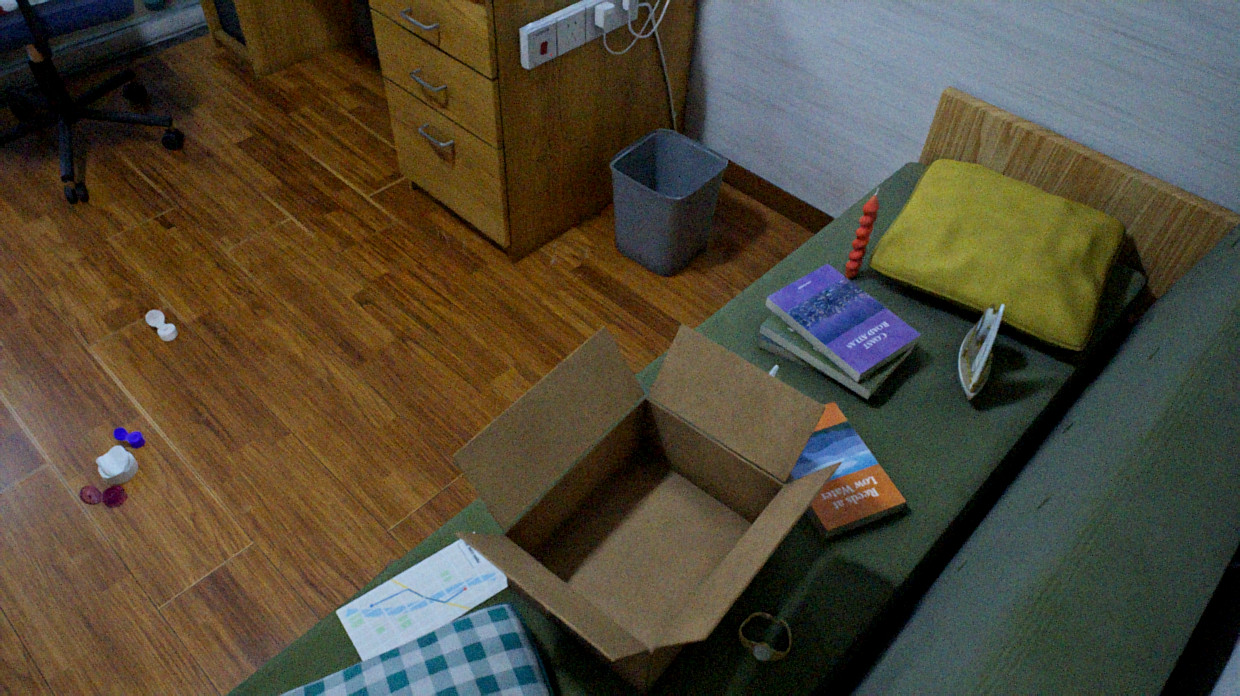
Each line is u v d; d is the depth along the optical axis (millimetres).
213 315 2092
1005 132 1786
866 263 1670
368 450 1846
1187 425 881
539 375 2002
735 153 2432
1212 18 1479
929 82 1906
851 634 1173
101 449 1824
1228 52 1488
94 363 1979
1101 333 1576
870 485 1298
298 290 2159
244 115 2656
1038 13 1672
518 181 2084
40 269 2177
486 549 993
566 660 1130
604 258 2279
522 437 1123
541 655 1133
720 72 2314
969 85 1846
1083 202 1748
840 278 1546
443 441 1869
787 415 1158
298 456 1830
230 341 2039
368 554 1684
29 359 1980
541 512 1160
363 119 2664
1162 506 818
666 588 1197
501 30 1786
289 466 1812
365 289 2170
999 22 1732
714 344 1202
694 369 1220
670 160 2263
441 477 1807
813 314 1483
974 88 1841
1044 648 717
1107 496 824
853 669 1433
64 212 2325
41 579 1625
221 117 2645
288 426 1881
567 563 1217
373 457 1835
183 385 1946
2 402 1896
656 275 2242
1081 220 1614
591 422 1192
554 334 2090
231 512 1735
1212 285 1206
